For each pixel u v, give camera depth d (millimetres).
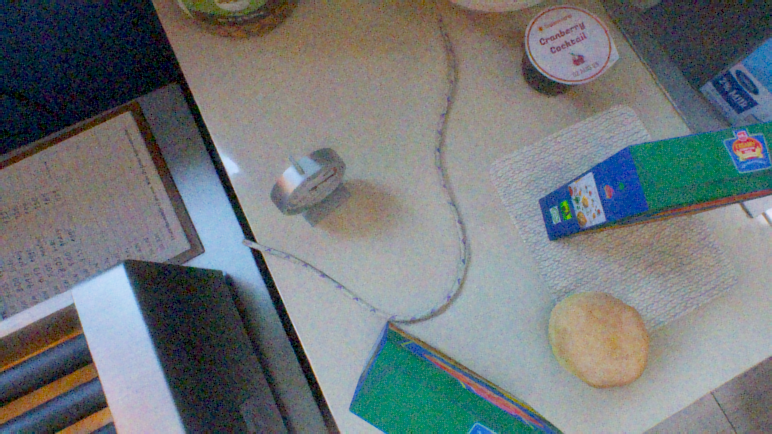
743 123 395
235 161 342
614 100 361
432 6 378
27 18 435
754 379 1215
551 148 345
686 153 208
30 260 459
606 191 235
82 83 546
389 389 185
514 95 360
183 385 283
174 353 291
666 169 206
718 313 322
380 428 182
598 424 303
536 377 310
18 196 475
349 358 310
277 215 333
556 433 216
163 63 581
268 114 352
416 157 346
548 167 342
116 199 476
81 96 566
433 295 321
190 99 539
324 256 326
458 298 321
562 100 360
